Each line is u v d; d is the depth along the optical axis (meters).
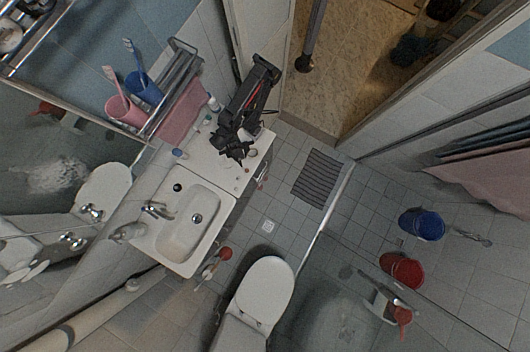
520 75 0.591
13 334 0.605
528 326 0.880
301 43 1.998
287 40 0.962
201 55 0.728
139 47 0.503
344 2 2.080
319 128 1.854
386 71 1.954
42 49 0.348
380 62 1.969
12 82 0.264
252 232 1.698
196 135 0.961
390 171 1.646
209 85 0.875
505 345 0.913
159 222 0.893
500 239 1.147
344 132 1.849
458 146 0.986
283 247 1.680
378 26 2.036
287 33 0.915
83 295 0.827
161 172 0.883
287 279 1.222
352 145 1.577
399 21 2.047
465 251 1.290
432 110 0.871
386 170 1.669
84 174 0.406
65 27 0.360
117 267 0.960
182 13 0.565
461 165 0.869
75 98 0.432
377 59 1.975
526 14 0.470
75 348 0.776
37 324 0.674
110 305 0.892
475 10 1.497
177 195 0.913
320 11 1.347
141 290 1.095
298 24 2.034
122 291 0.992
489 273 1.111
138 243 0.878
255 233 1.697
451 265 1.325
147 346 0.930
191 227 1.020
